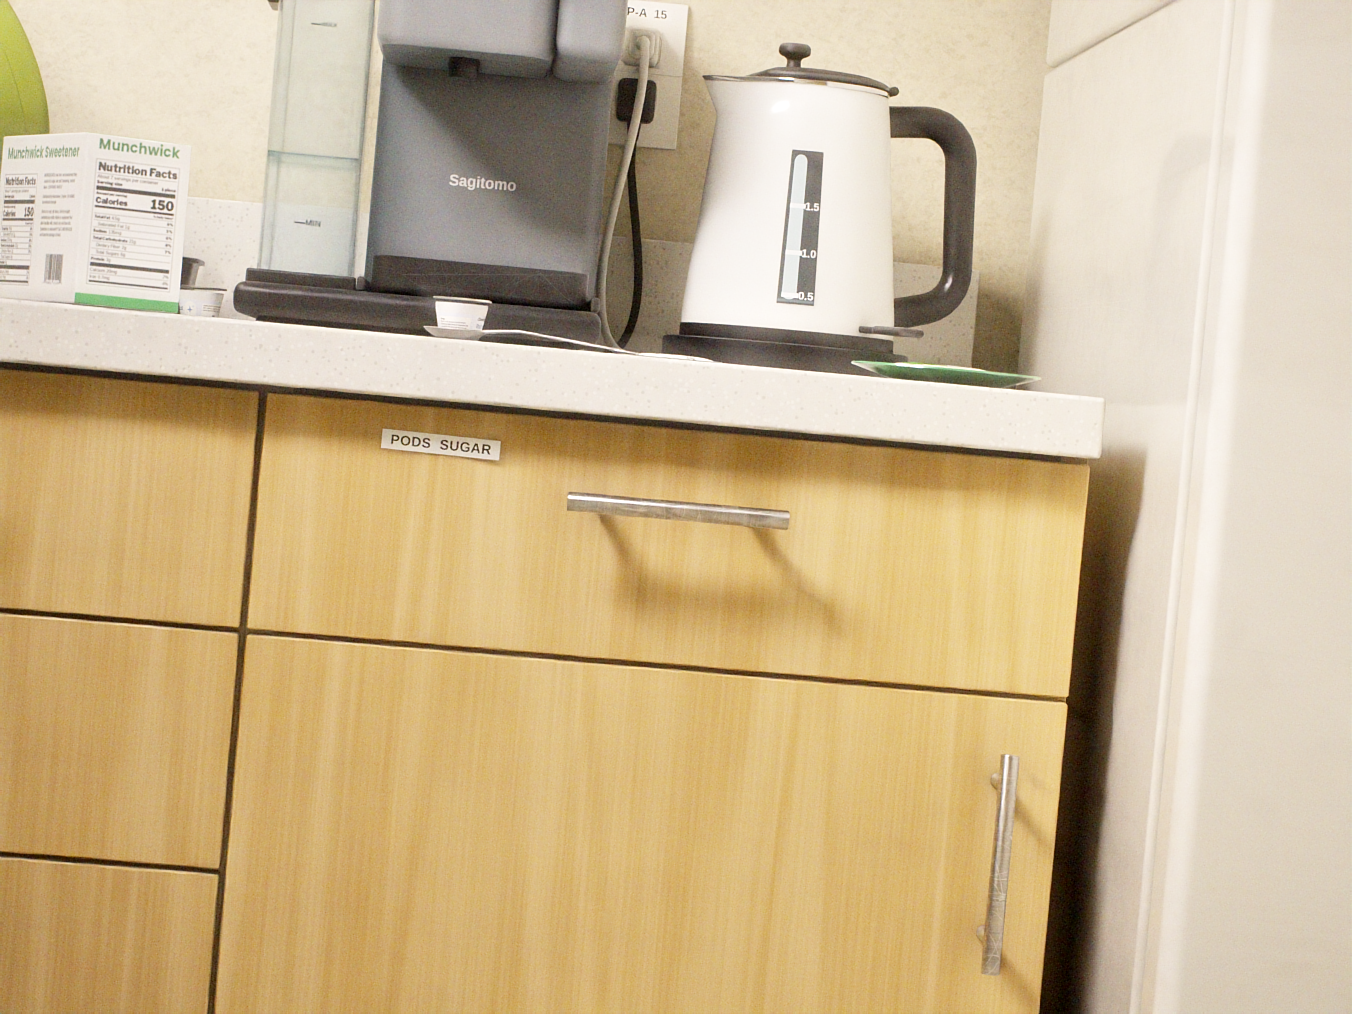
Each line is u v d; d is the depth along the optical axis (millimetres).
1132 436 2188
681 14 2696
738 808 2135
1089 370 2362
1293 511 1959
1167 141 2157
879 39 2713
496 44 2329
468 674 2121
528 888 2129
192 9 2678
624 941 2134
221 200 2660
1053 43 2638
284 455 2108
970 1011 2150
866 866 2142
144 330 2075
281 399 2107
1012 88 2721
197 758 2113
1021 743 2144
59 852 2110
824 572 2132
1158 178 2176
